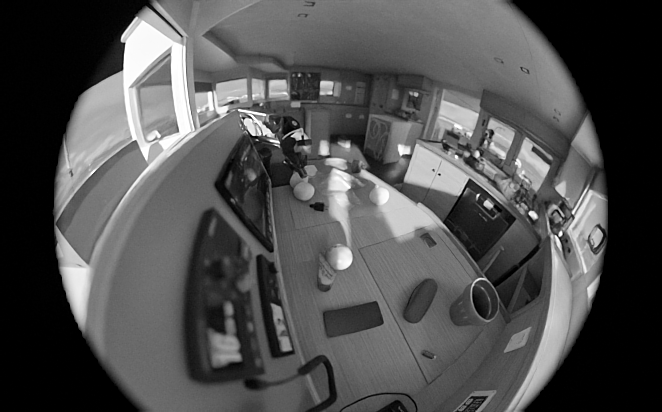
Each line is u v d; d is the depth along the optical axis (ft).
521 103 2.062
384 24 2.173
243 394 0.223
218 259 0.449
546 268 0.642
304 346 0.941
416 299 1.152
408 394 0.567
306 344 0.955
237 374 0.242
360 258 1.620
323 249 1.677
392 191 2.631
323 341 0.987
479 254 2.983
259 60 5.440
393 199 2.456
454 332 0.937
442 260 1.607
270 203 1.840
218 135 0.883
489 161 5.014
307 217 2.018
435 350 0.846
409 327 1.060
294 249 1.645
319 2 1.382
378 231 1.922
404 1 0.874
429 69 5.246
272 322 0.660
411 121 9.302
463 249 1.656
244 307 0.486
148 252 0.223
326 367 0.785
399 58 5.140
